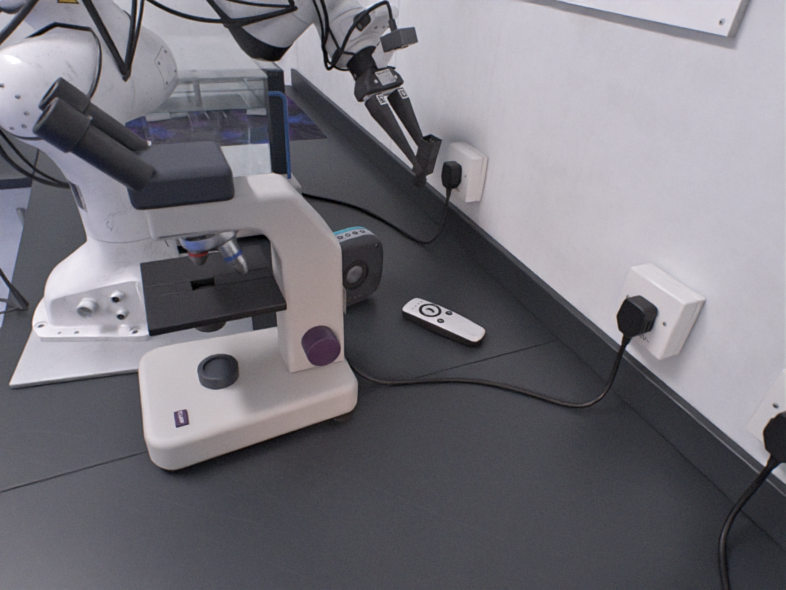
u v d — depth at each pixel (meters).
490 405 0.724
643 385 0.711
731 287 0.593
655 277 0.651
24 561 0.517
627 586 0.535
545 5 0.769
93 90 0.585
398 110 0.913
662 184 0.647
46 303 0.754
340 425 0.678
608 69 0.688
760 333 0.573
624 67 0.666
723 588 0.536
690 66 0.588
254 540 0.547
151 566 0.520
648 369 0.715
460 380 0.753
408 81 1.193
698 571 0.553
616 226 0.724
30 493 0.575
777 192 0.531
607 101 0.699
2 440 0.628
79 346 0.755
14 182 1.208
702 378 0.648
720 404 0.633
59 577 0.507
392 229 1.124
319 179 1.314
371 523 0.571
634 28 0.643
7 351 0.750
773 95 0.519
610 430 0.702
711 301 0.618
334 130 1.626
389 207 1.210
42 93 0.547
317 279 0.603
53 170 1.250
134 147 0.496
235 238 0.582
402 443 0.661
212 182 0.483
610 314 0.765
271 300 0.562
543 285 0.869
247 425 0.610
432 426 0.687
